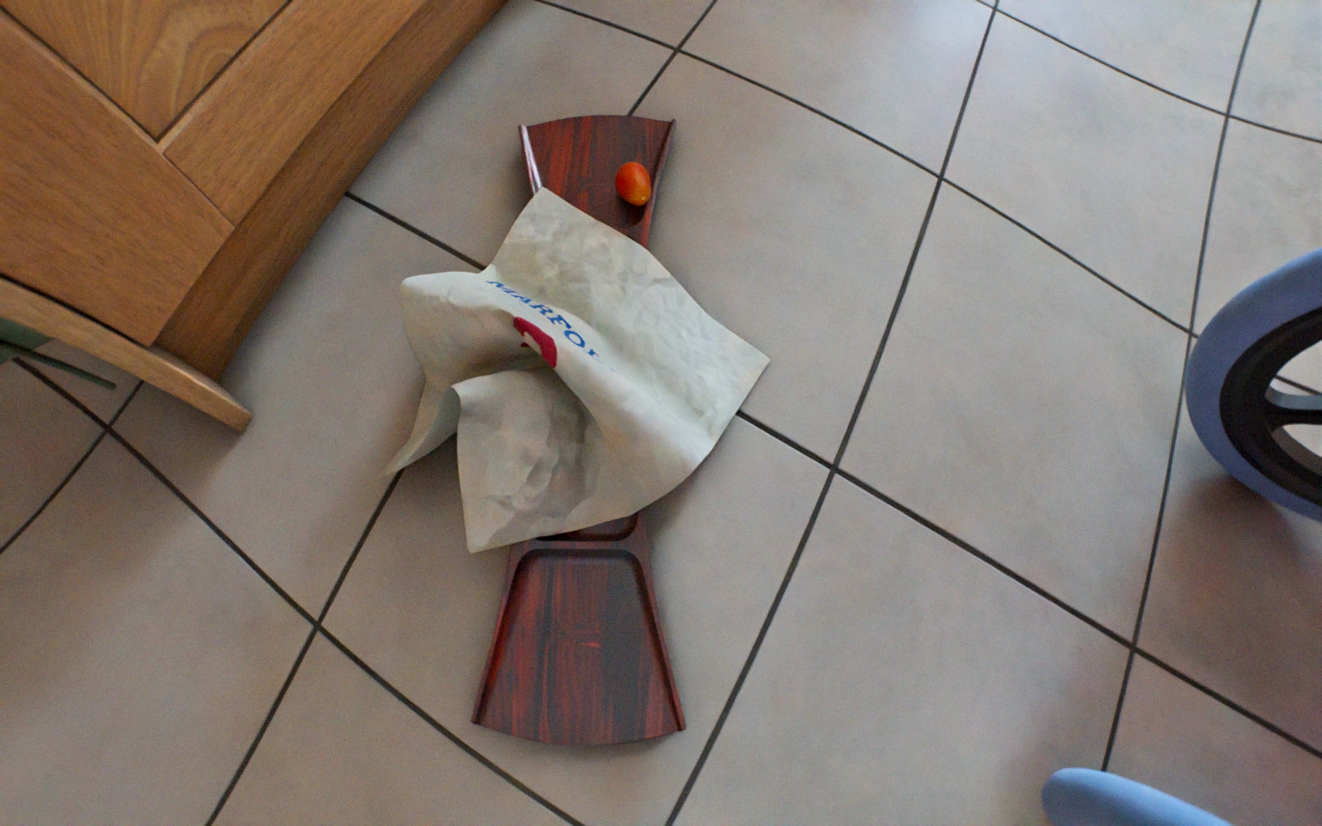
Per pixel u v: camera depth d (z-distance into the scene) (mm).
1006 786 420
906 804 420
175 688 442
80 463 505
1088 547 478
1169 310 552
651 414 417
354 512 492
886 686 449
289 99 409
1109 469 500
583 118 592
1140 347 538
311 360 535
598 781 429
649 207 552
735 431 513
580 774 431
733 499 496
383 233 576
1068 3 699
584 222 544
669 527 489
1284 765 423
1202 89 652
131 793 418
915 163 603
